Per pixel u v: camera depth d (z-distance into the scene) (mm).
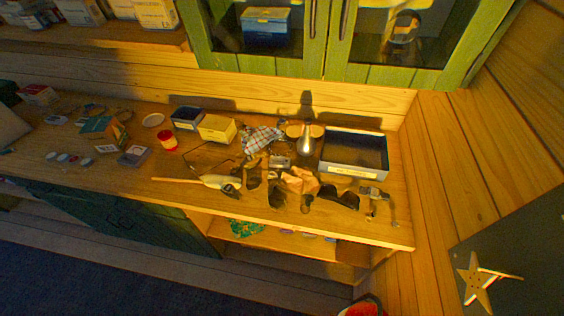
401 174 814
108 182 813
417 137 754
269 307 1304
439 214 558
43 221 1680
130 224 1157
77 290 1377
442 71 480
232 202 751
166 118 1043
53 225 1658
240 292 1358
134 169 850
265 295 1346
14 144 948
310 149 838
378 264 918
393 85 525
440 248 533
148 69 981
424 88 515
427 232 602
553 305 268
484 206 416
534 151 334
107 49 944
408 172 786
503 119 401
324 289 1361
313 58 514
